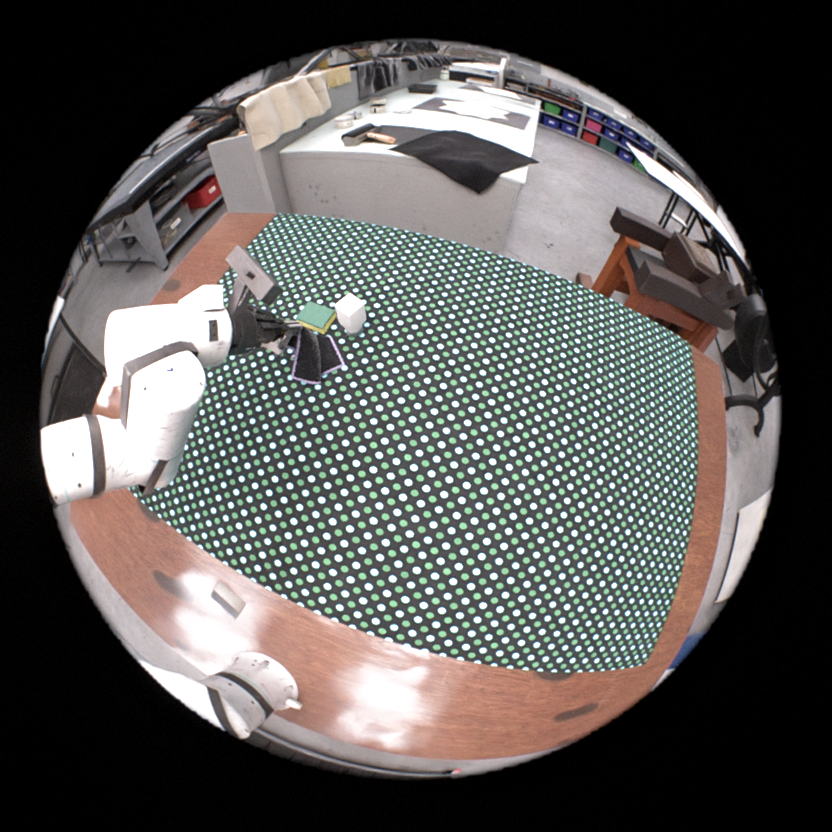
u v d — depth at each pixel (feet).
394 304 2.680
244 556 1.917
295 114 2.715
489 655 1.698
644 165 4.346
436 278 2.801
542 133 10.161
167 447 1.116
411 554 1.971
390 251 2.932
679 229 8.001
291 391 2.374
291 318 2.625
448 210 3.482
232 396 2.354
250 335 1.578
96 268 7.046
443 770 2.490
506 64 7.599
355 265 2.857
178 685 0.553
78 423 0.833
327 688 1.579
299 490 2.107
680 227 8.108
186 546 1.905
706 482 2.105
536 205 7.221
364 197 3.641
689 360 2.592
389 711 1.519
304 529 2.011
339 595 1.856
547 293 2.784
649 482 2.130
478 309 2.677
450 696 1.575
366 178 3.353
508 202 3.091
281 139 3.014
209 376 2.419
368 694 1.576
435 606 1.842
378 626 1.784
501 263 2.907
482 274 2.838
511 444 2.248
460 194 3.218
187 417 1.086
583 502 2.089
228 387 2.382
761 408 4.096
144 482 1.177
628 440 2.262
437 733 1.425
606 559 1.924
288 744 2.400
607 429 2.296
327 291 2.735
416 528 2.034
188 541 1.922
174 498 2.032
